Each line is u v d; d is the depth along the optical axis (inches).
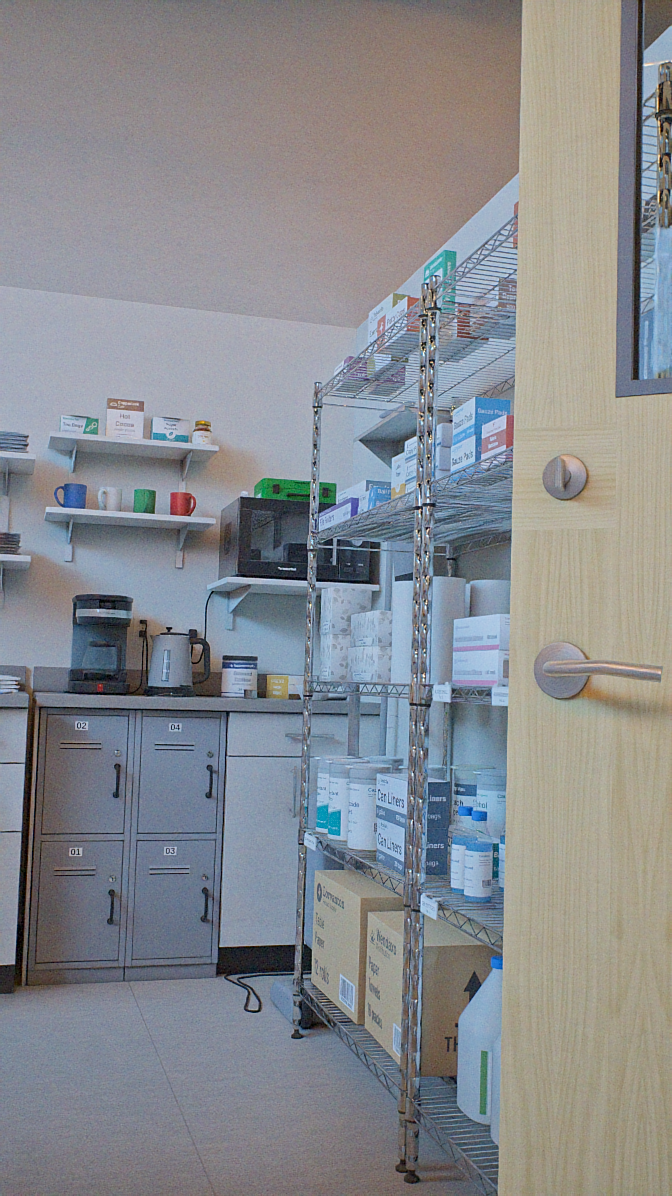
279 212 175.69
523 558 52.49
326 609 124.94
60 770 144.35
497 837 108.48
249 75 175.66
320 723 153.50
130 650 165.43
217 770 149.89
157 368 168.98
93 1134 96.88
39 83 166.64
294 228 176.21
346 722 154.52
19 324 163.80
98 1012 131.85
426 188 182.81
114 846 145.65
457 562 133.46
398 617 102.74
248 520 154.71
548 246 53.14
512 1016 51.07
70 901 143.74
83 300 166.54
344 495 124.95
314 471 128.90
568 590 51.48
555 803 50.98
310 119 178.01
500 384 122.98
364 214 179.58
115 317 167.69
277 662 171.39
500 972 87.92
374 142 180.78
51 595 162.79
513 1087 50.80
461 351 110.94
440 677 96.69
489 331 104.51
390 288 180.06
